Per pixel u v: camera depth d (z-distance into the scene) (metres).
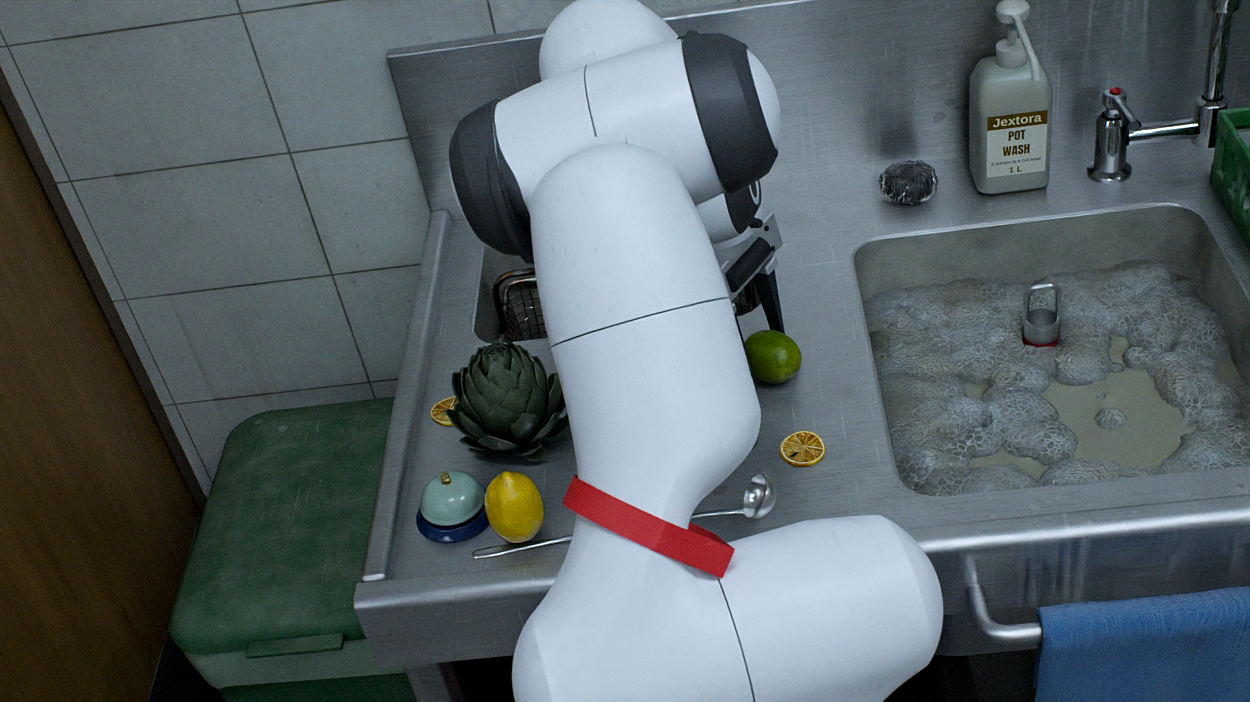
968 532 1.322
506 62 1.751
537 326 1.935
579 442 0.824
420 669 1.477
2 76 1.791
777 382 1.533
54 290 1.905
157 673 2.060
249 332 2.053
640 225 0.801
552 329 0.826
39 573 1.762
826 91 1.777
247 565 1.790
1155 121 1.727
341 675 1.782
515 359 1.463
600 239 0.799
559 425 1.532
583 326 0.804
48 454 1.826
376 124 1.834
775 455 1.469
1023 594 1.355
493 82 1.769
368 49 1.767
